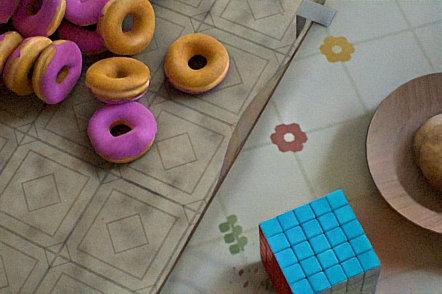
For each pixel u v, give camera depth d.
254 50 1.694
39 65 1.591
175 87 1.648
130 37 1.670
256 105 0.913
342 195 0.718
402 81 0.833
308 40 0.856
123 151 1.579
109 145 1.583
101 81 1.599
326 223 0.708
